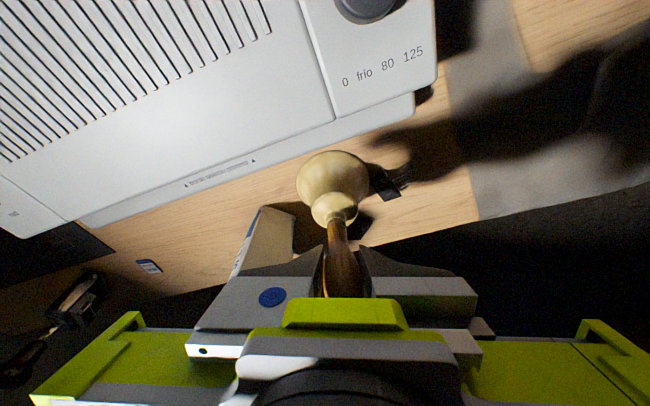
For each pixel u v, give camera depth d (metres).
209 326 0.073
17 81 0.120
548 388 0.060
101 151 0.144
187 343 0.069
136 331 0.091
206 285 0.361
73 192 0.163
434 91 0.191
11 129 0.135
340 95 0.125
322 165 0.218
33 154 0.145
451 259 1.452
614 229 1.294
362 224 0.264
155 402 0.062
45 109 0.129
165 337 0.082
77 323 0.316
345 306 0.062
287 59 0.114
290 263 0.116
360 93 0.124
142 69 0.116
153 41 0.109
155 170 0.153
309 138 0.181
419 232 0.291
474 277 1.570
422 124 0.207
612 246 1.381
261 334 0.057
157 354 0.076
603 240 1.349
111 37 0.109
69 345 0.554
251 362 0.053
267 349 0.053
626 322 1.835
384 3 0.091
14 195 0.165
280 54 0.113
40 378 0.497
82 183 0.159
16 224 0.182
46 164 0.150
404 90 0.123
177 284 0.360
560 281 1.601
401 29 0.107
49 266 0.328
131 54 0.112
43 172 0.153
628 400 0.057
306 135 0.179
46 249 0.306
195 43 0.110
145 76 0.118
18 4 0.100
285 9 0.103
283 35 0.108
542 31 0.167
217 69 0.117
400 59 0.115
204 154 0.146
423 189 0.251
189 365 0.071
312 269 0.106
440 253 1.416
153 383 0.067
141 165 0.150
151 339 0.082
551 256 1.436
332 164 0.216
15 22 0.104
